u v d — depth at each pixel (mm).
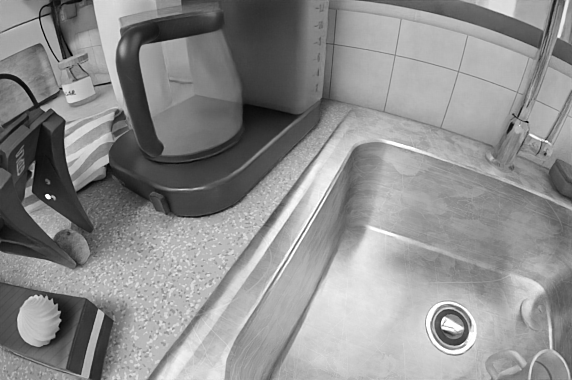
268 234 234
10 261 191
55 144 160
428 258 411
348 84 449
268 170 299
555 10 165
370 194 427
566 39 273
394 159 376
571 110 263
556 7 162
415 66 373
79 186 282
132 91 158
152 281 197
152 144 190
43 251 169
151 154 199
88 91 512
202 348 157
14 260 193
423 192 381
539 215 296
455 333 304
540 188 291
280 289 217
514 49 277
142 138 182
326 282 384
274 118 328
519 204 308
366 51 396
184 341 159
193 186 228
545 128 308
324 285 380
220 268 210
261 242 227
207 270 208
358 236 451
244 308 182
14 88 463
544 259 321
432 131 397
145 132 180
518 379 183
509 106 327
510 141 294
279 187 288
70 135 346
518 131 279
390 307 349
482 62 313
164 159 256
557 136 301
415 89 397
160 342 159
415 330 318
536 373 201
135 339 158
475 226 365
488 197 330
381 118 423
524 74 285
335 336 320
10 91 455
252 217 255
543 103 289
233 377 154
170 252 220
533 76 235
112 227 239
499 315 316
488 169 321
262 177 294
